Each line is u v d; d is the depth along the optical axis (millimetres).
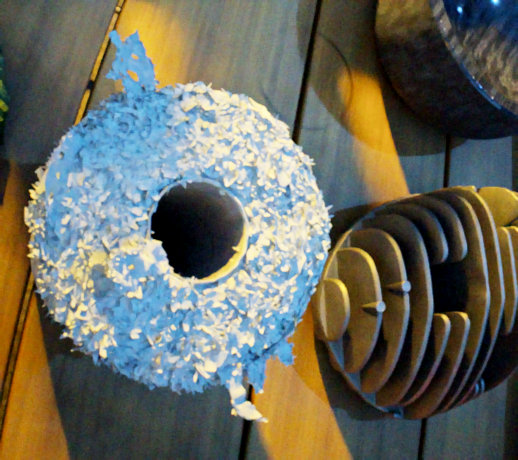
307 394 272
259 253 164
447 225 272
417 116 377
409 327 258
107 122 153
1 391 195
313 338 285
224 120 171
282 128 184
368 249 279
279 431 256
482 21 372
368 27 378
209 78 300
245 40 320
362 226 301
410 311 259
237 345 152
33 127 239
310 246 175
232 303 155
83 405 211
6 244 217
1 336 202
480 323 255
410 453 292
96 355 128
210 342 146
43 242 132
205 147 165
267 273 164
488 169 401
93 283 133
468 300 264
